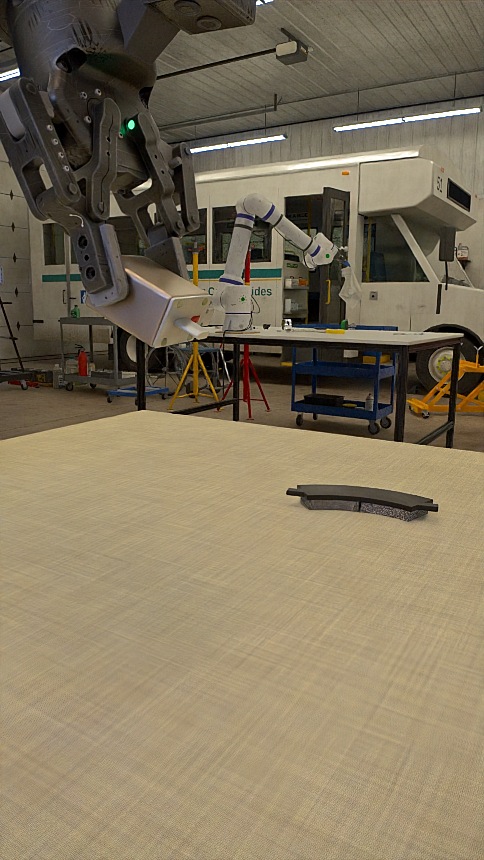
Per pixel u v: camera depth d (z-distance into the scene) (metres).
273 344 3.590
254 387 7.633
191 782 0.287
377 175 6.689
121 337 9.135
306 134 11.989
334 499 0.676
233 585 0.495
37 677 0.368
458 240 10.820
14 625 0.427
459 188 7.301
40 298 9.882
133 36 0.301
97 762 0.299
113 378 6.804
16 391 7.085
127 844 0.252
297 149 12.142
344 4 7.239
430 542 0.589
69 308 9.548
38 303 9.926
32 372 7.576
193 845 0.252
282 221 3.812
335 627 0.431
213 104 11.023
